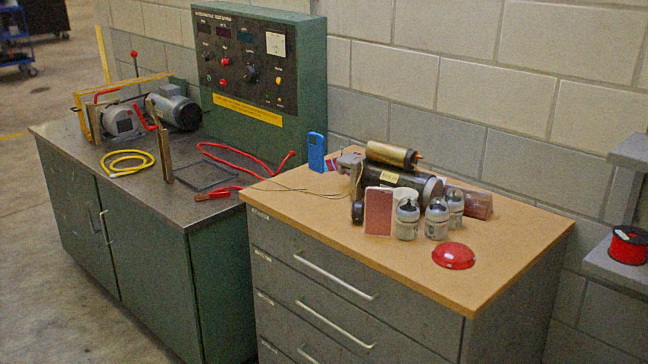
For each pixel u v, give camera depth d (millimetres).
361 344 1617
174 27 2961
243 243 2189
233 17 2304
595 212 1633
